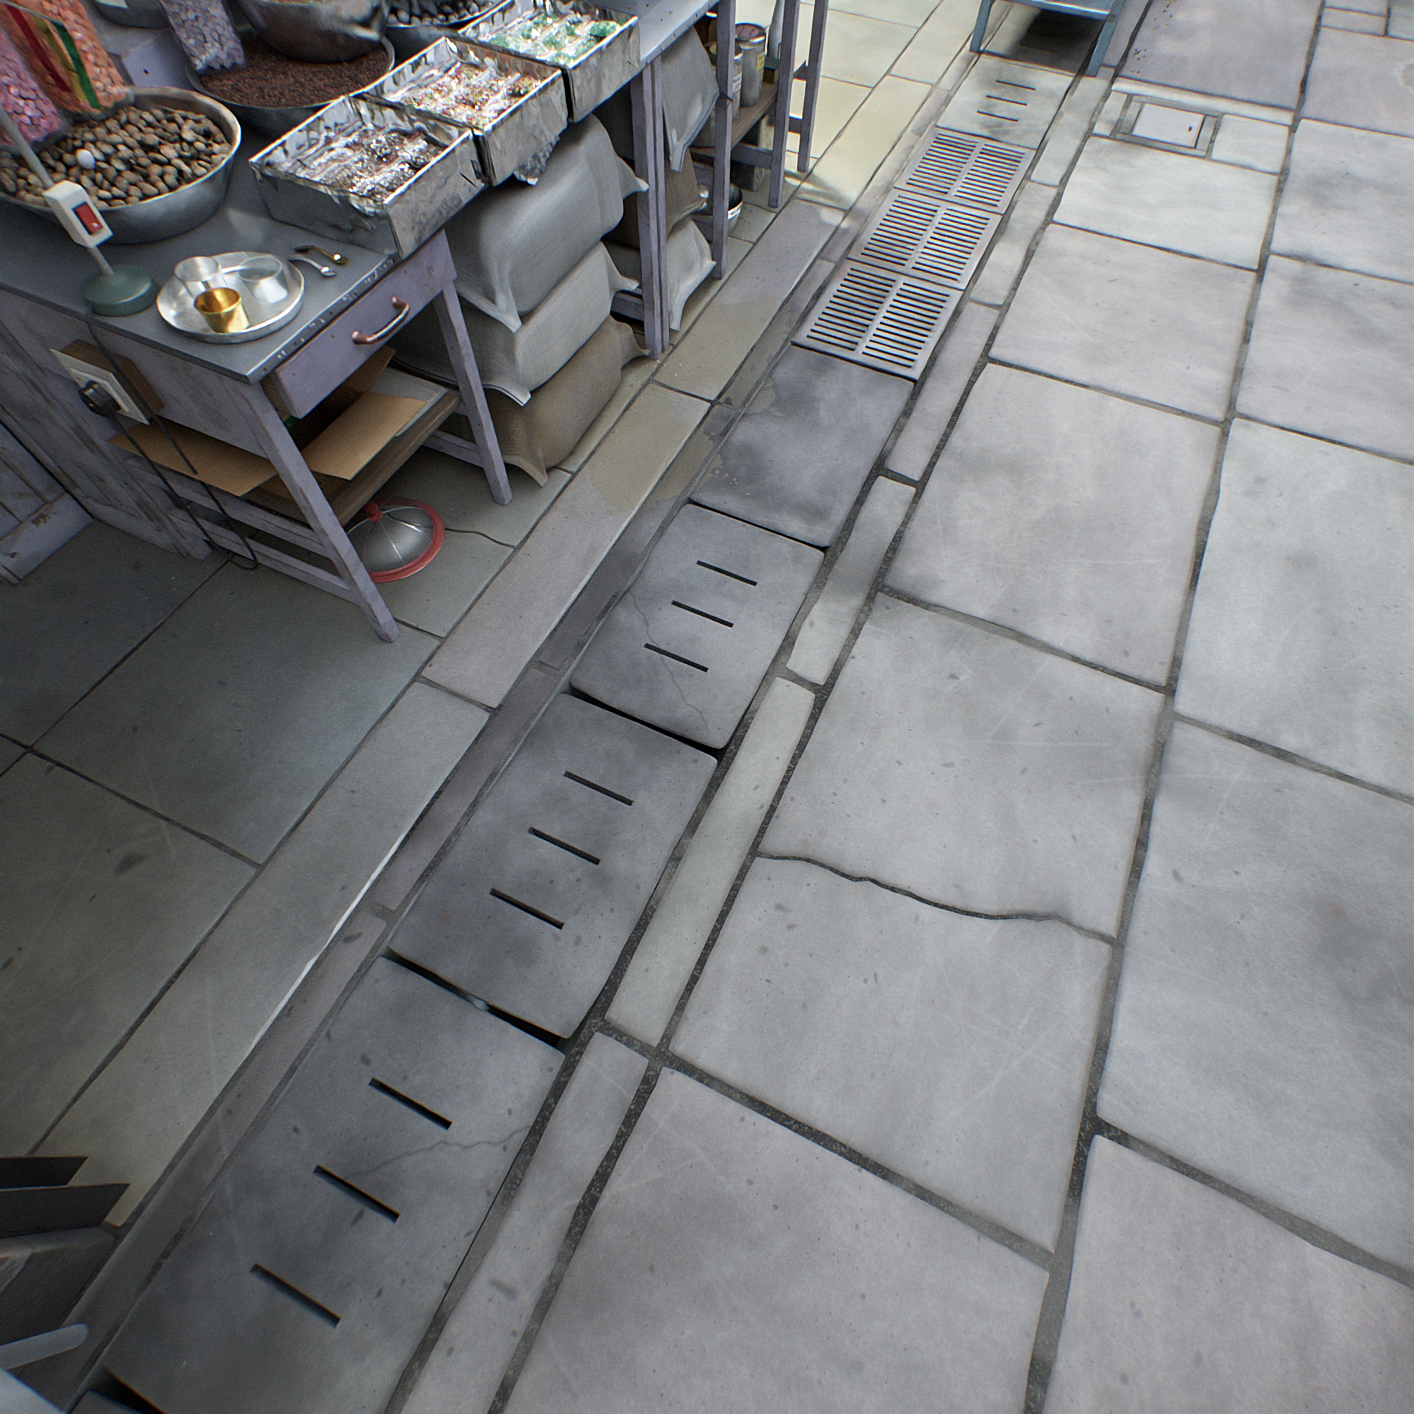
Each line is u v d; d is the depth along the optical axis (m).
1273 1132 1.235
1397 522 1.891
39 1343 1.012
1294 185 2.645
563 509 1.866
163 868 1.410
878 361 2.165
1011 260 2.415
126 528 1.773
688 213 2.024
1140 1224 1.169
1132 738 1.582
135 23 1.318
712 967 1.340
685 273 2.192
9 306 1.214
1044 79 3.006
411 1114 1.221
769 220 2.505
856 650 1.679
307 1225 1.149
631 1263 1.133
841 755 1.550
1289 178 2.669
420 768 1.517
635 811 1.481
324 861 1.421
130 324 1.103
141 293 1.106
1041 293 2.333
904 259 2.416
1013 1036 1.296
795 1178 1.189
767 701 1.610
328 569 1.760
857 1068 1.265
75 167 1.198
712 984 1.326
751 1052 1.274
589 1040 1.283
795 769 1.535
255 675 1.616
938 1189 1.187
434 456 1.946
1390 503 1.922
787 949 1.358
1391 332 2.258
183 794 1.481
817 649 1.677
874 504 1.894
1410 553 1.843
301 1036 1.275
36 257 1.173
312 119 1.235
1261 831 1.486
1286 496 1.929
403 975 1.324
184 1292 1.110
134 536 1.796
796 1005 1.312
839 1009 1.310
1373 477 1.966
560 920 1.376
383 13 1.325
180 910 1.373
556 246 1.510
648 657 1.657
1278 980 1.350
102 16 1.342
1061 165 2.698
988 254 2.438
